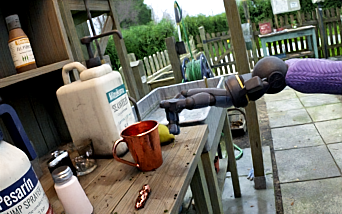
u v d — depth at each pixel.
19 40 0.683
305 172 1.629
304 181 1.549
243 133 2.555
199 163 0.752
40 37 0.839
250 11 10.705
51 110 0.936
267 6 10.519
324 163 1.644
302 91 0.415
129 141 0.544
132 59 2.710
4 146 0.353
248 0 11.103
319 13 4.247
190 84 1.511
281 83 0.404
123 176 0.576
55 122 0.950
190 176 0.535
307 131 2.184
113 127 0.659
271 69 0.402
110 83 0.665
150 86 2.590
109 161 0.681
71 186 0.422
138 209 0.438
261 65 0.416
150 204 0.445
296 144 2.030
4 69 0.765
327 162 1.642
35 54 0.873
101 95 0.634
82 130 0.692
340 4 9.381
